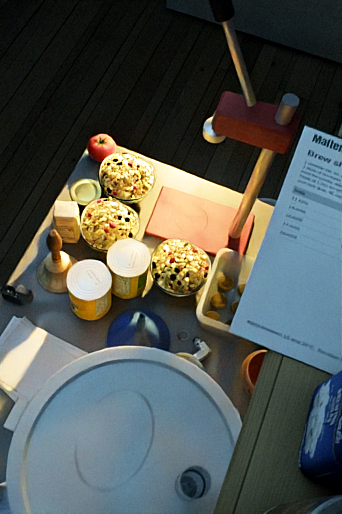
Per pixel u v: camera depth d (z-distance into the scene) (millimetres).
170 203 1136
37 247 1083
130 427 689
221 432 696
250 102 792
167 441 686
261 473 520
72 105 2347
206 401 711
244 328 577
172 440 687
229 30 699
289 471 523
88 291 945
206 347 1010
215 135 859
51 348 995
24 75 2393
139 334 956
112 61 2481
